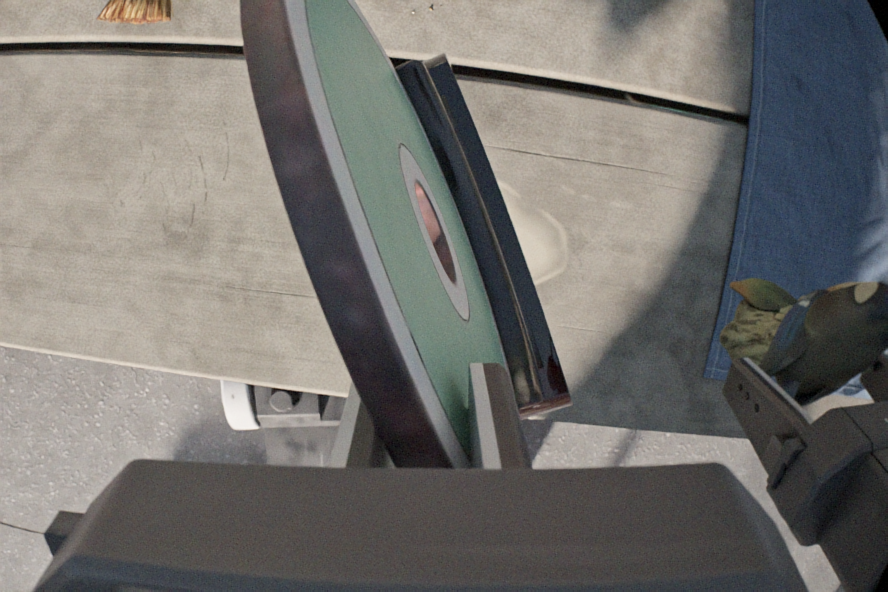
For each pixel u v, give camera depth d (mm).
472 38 383
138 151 430
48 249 454
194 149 424
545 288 409
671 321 400
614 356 411
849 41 334
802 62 346
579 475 82
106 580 78
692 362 403
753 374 234
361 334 114
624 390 414
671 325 400
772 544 67
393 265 131
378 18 389
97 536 83
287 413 1079
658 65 367
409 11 385
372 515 82
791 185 364
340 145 125
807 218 367
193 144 423
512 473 85
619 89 378
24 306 467
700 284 391
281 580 74
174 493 91
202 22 406
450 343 161
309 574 74
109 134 430
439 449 119
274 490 89
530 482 83
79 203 444
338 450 116
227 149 421
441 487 85
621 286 401
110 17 385
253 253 433
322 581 73
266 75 120
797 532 189
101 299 456
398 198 162
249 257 434
